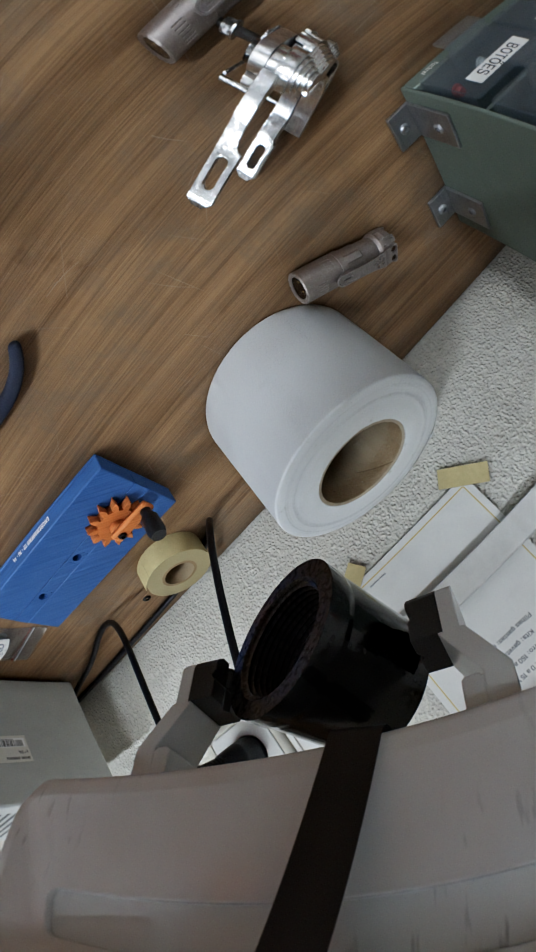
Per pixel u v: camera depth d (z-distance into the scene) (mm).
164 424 393
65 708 519
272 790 107
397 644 145
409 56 277
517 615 386
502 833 74
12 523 369
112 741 583
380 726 108
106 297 296
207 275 325
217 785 115
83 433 354
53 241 254
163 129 243
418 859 78
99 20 182
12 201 225
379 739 104
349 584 152
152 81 220
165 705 555
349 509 416
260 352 361
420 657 147
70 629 502
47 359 300
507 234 367
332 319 377
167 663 570
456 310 496
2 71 176
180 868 98
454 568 427
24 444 331
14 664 488
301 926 68
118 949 85
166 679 564
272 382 347
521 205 313
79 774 457
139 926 90
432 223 401
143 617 564
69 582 420
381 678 138
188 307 334
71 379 320
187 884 94
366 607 147
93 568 426
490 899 66
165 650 577
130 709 581
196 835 105
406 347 500
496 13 266
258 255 336
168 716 155
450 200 389
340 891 73
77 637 519
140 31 187
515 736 89
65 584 419
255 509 542
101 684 618
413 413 372
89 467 365
